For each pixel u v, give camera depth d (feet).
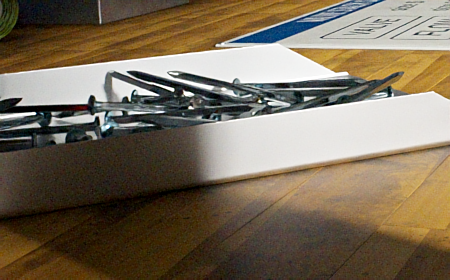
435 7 2.932
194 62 1.813
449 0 3.091
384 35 2.426
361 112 1.340
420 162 1.332
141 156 1.220
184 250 1.041
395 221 1.102
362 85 1.666
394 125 1.364
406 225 1.088
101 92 1.749
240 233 1.086
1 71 2.195
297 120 1.302
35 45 2.569
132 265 1.004
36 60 2.326
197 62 1.816
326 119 1.319
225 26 2.775
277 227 1.100
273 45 1.874
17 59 2.353
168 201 1.210
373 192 1.211
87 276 0.980
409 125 1.374
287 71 1.893
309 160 1.317
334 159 1.332
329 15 2.854
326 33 2.502
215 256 1.020
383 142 1.360
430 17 2.717
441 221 1.096
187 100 1.581
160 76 1.665
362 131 1.344
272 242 1.053
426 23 2.603
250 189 1.245
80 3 2.928
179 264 1.002
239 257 1.014
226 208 1.174
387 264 0.978
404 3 3.064
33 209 1.173
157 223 1.131
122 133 1.419
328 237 1.061
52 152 1.173
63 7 2.951
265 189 1.242
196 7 3.271
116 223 1.139
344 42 2.344
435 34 2.406
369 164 1.334
